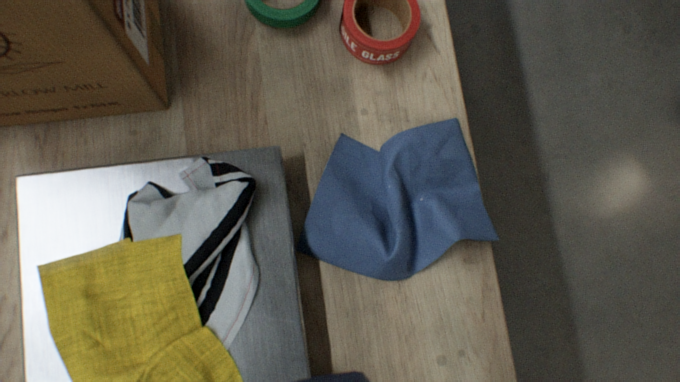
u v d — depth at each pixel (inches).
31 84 21.01
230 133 26.20
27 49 18.27
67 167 25.12
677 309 62.35
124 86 22.45
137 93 23.41
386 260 24.48
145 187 22.42
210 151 25.94
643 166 65.13
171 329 21.94
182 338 21.67
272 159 23.94
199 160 23.46
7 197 24.61
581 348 60.39
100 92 22.71
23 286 21.95
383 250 24.56
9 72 19.76
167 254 21.81
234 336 22.39
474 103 64.35
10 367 23.37
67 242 22.43
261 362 22.37
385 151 25.84
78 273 21.93
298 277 25.31
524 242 61.91
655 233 63.75
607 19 68.25
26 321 21.73
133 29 20.96
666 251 63.49
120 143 25.57
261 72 26.91
